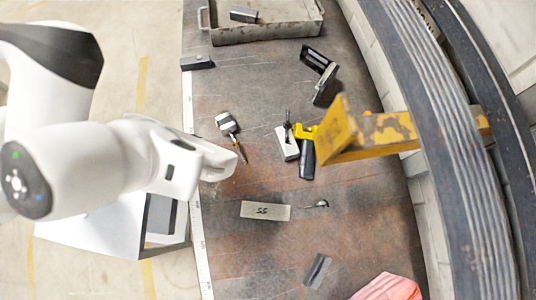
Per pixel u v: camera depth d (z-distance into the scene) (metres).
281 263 0.544
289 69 0.710
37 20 1.858
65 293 1.160
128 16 1.871
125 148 0.214
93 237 0.617
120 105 1.589
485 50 0.251
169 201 1.107
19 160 0.125
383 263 0.555
